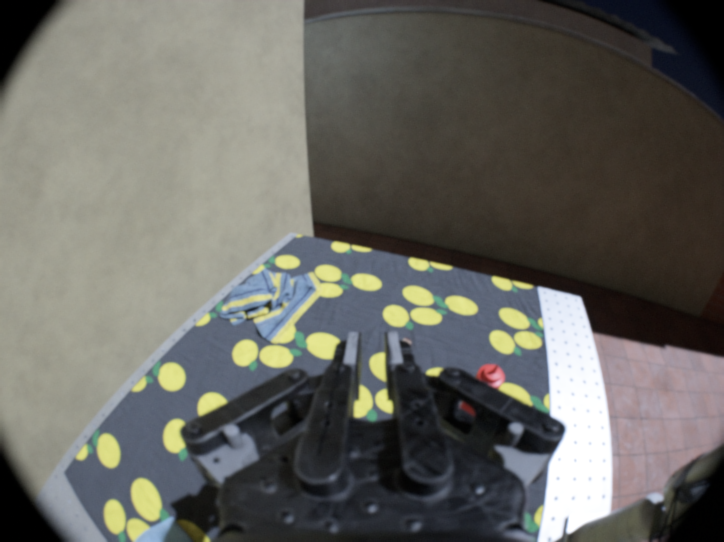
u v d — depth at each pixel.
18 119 0.160
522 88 1.745
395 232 3.010
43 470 0.205
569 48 1.332
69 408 0.388
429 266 1.054
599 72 1.312
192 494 0.359
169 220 0.725
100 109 0.385
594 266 2.235
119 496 0.283
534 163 2.053
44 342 0.338
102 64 0.323
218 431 0.070
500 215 2.447
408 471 0.052
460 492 0.051
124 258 0.592
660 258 1.774
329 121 2.588
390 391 0.123
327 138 2.702
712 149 0.860
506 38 1.543
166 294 0.766
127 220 0.579
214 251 0.947
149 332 0.710
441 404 0.103
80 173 0.397
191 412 0.528
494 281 0.976
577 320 0.783
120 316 0.598
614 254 2.064
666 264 1.752
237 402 0.086
